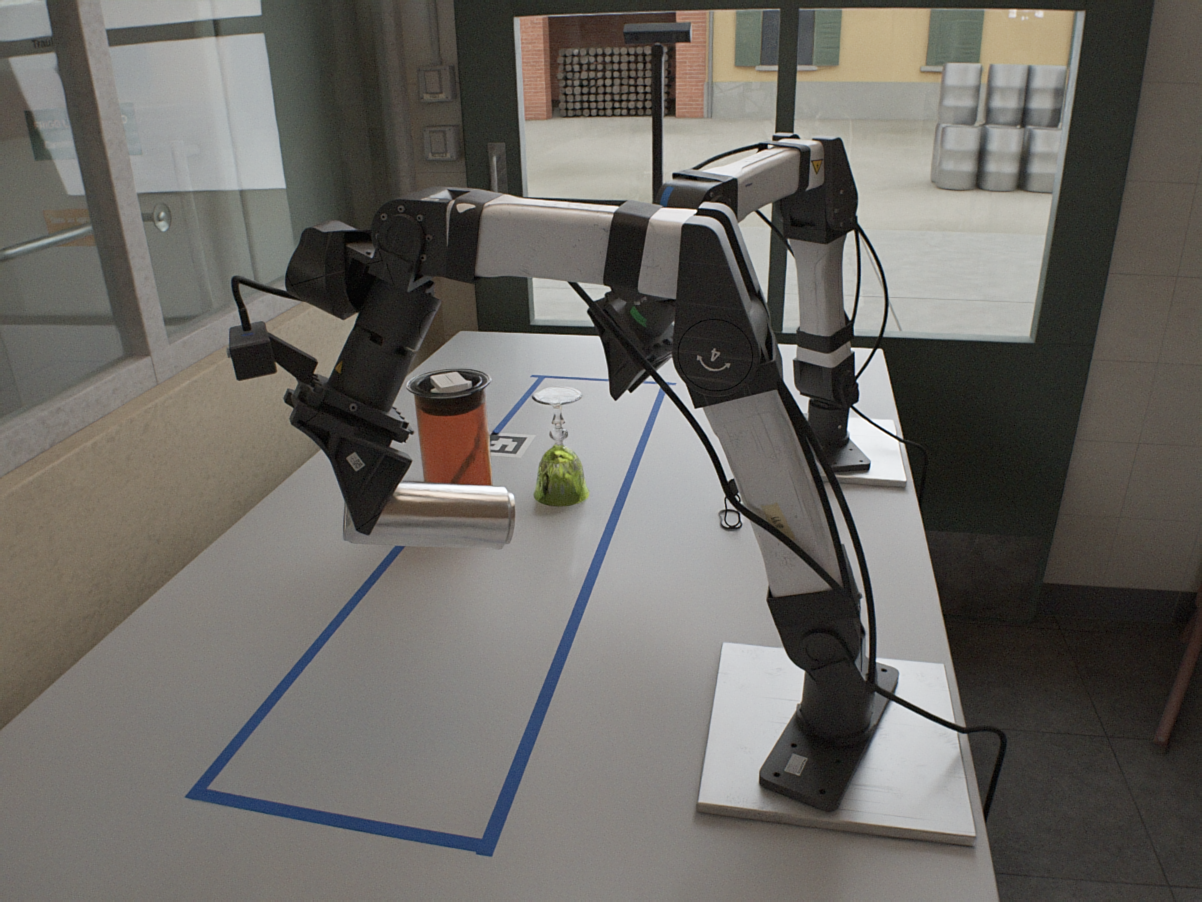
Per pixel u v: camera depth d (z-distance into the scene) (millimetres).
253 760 790
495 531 777
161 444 1183
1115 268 1861
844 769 733
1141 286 1865
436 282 2162
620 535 1145
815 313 1212
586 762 782
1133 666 2041
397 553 1118
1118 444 2022
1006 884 1516
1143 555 2124
